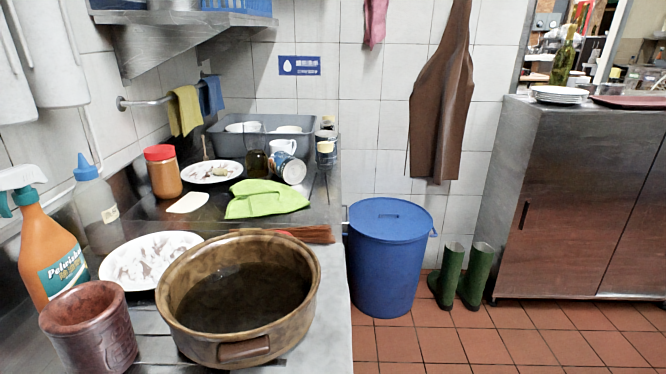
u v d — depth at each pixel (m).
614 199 1.496
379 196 1.886
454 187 1.856
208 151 1.441
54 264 0.599
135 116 1.021
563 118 1.349
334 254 0.791
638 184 1.464
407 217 1.673
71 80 0.629
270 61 1.595
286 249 0.687
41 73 0.601
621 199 1.495
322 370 0.525
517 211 1.524
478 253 1.649
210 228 0.888
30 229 0.575
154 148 1.010
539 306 1.819
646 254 1.637
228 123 1.572
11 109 0.516
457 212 1.921
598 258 1.629
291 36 1.549
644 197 1.509
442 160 1.635
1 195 0.524
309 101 1.671
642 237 1.597
